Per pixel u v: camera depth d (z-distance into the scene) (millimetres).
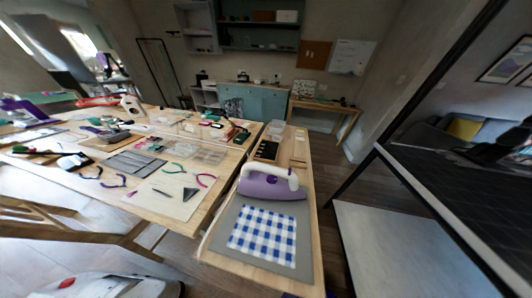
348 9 1436
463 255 710
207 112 1010
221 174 514
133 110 930
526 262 221
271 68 2065
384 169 1717
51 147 558
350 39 1594
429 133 1748
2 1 2552
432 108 1849
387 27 1448
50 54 1955
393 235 793
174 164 534
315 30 1631
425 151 587
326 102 1762
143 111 936
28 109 669
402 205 1233
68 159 474
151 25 2046
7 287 590
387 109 1274
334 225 1029
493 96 1580
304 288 255
